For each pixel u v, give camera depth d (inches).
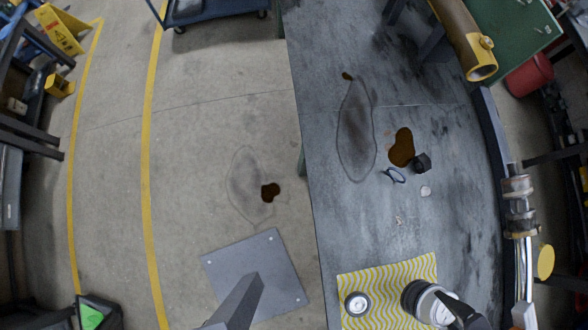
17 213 34.86
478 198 21.69
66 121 56.99
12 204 33.65
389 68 24.40
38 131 46.07
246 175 54.49
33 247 48.44
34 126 48.54
